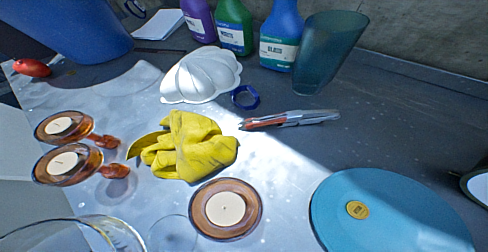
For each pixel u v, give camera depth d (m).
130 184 0.269
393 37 0.317
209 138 0.262
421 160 0.247
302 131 0.294
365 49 0.354
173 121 0.283
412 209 0.209
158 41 0.530
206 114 0.338
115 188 0.268
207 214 0.151
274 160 0.269
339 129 0.289
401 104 0.306
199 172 0.238
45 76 0.470
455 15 0.250
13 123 0.648
